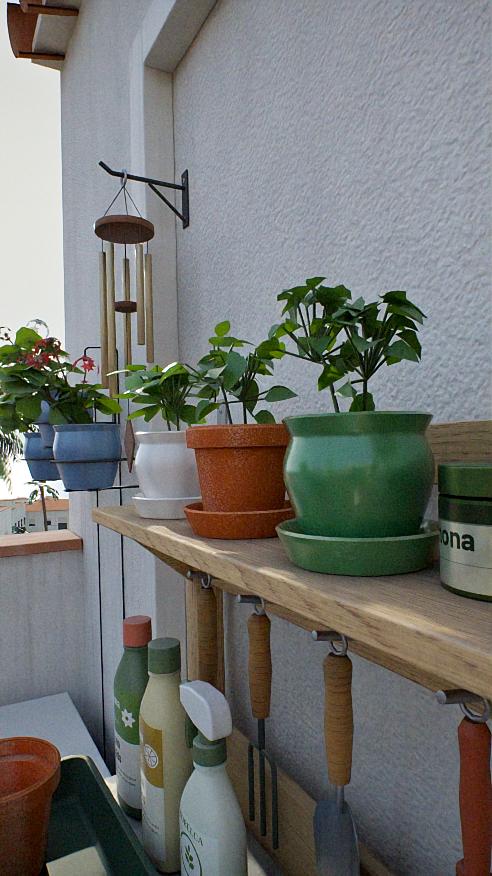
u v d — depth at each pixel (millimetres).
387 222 543
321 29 629
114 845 627
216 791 527
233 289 832
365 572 340
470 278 460
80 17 1688
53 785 611
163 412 706
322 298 390
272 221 731
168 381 676
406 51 516
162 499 630
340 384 613
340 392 351
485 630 239
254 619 605
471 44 452
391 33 532
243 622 825
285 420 377
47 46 1856
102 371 924
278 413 727
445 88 477
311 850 566
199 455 516
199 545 466
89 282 1633
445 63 476
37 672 1716
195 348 960
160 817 615
